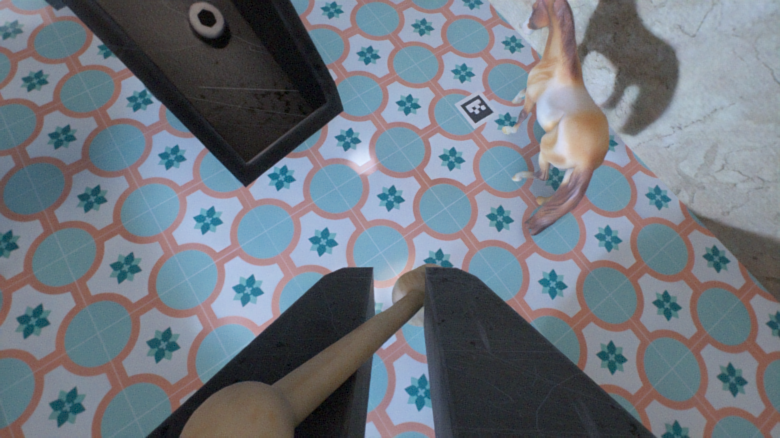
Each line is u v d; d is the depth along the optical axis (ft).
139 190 1.194
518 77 1.447
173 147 1.251
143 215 1.168
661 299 1.191
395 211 1.229
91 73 1.325
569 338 1.131
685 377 1.116
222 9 0.186
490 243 1.214
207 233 1.163
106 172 1.207
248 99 0.198
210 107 0.190
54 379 1.003
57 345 1.031
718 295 1.208
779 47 0.858
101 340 1.043
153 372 1.025
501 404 0.173
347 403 0.174
